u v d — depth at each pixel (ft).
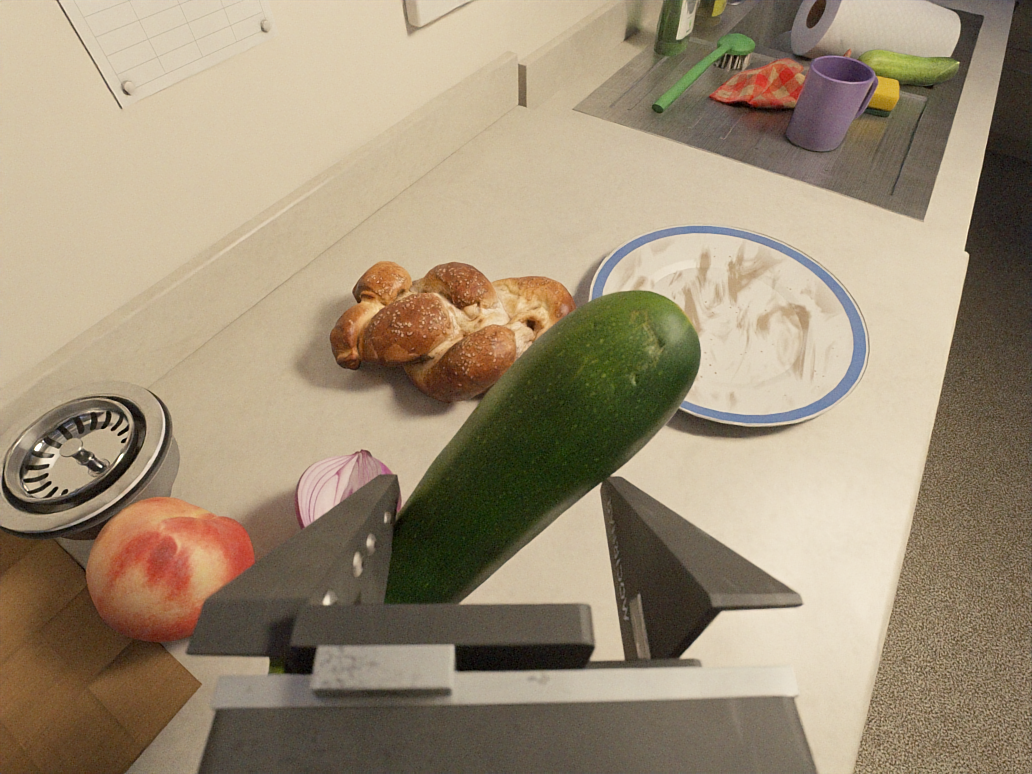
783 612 1.180
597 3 2.837
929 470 4.659
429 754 0.269
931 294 1.771
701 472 1.384
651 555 0.455
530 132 2.368
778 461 1.402
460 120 2.201
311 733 0.271
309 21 1.530
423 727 0.277
